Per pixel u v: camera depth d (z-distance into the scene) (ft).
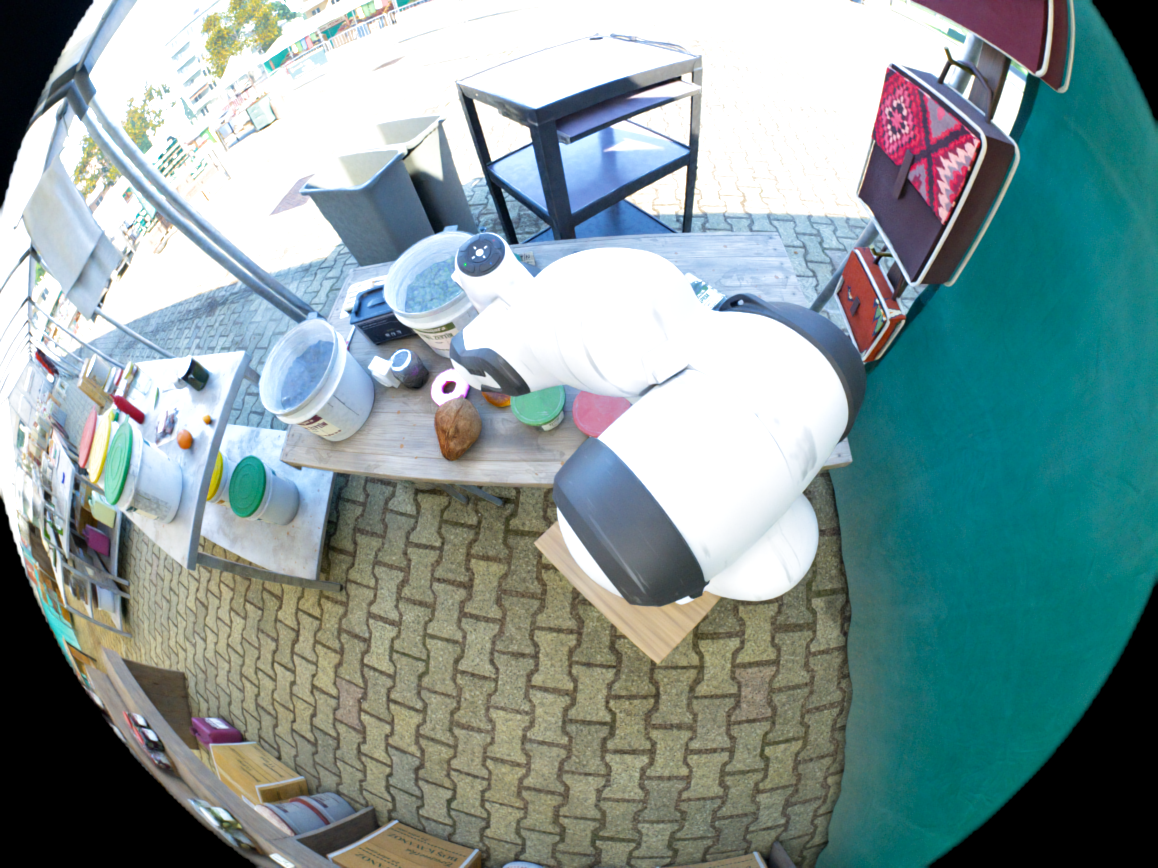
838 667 2.961
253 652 3.277
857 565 3.235
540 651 3.582
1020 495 1.264
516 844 1.959
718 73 11.559
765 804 2.048
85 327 11.121
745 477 0.549
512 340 1.095
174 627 3.111
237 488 3.469
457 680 3.387
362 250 5.048
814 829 1.527
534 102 2.972
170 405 2.743
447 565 4.198
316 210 9.414
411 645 3.625
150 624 2.912
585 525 0.548
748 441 0.564
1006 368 1.537
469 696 3.272
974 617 1.398
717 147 8.439
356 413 2.939
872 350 2.459
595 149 4.691
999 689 0.753
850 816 1.277
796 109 9.679
